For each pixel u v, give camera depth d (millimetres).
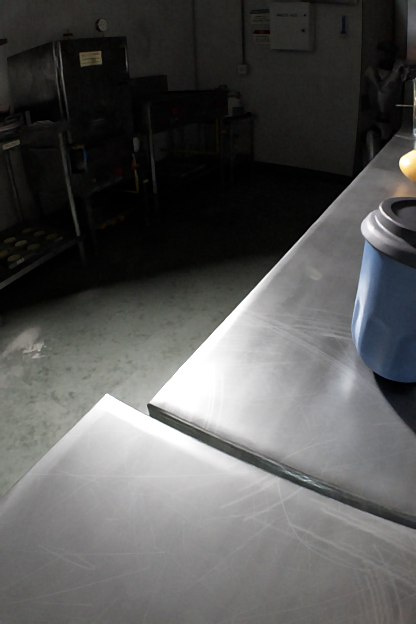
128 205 2520
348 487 212
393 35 3885
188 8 2959
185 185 3425
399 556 140
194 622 125
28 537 153
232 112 3195
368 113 3300
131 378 1497
